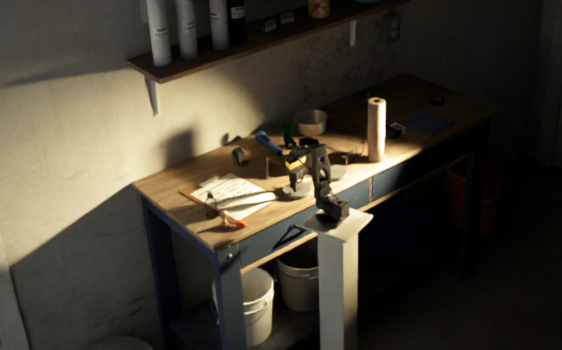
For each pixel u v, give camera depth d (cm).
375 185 299.7
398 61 364.9
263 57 311.1
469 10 385.7
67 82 260.2
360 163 295.9
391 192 308.3
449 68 391.9
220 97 304.3
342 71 343.1
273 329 315.6
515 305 351.8
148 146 290.5
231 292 268.6
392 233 342.7
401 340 335.2
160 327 327.1
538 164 461.1
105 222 290.2
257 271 314.6
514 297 356.7
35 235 273.0
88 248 289.4
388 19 344.5
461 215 394.6
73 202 278.2
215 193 280.5
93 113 270.7
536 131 458.2
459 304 354.1
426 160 315.4
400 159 298.5
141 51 274.2
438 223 376.9
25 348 285.6
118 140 281.1
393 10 350.3
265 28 285.4
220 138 311.6
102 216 288.3
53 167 268.1
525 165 460.8
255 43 279.6
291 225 276.3
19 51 245.9
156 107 286.1
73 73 260.5
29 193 265.7
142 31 271.7
